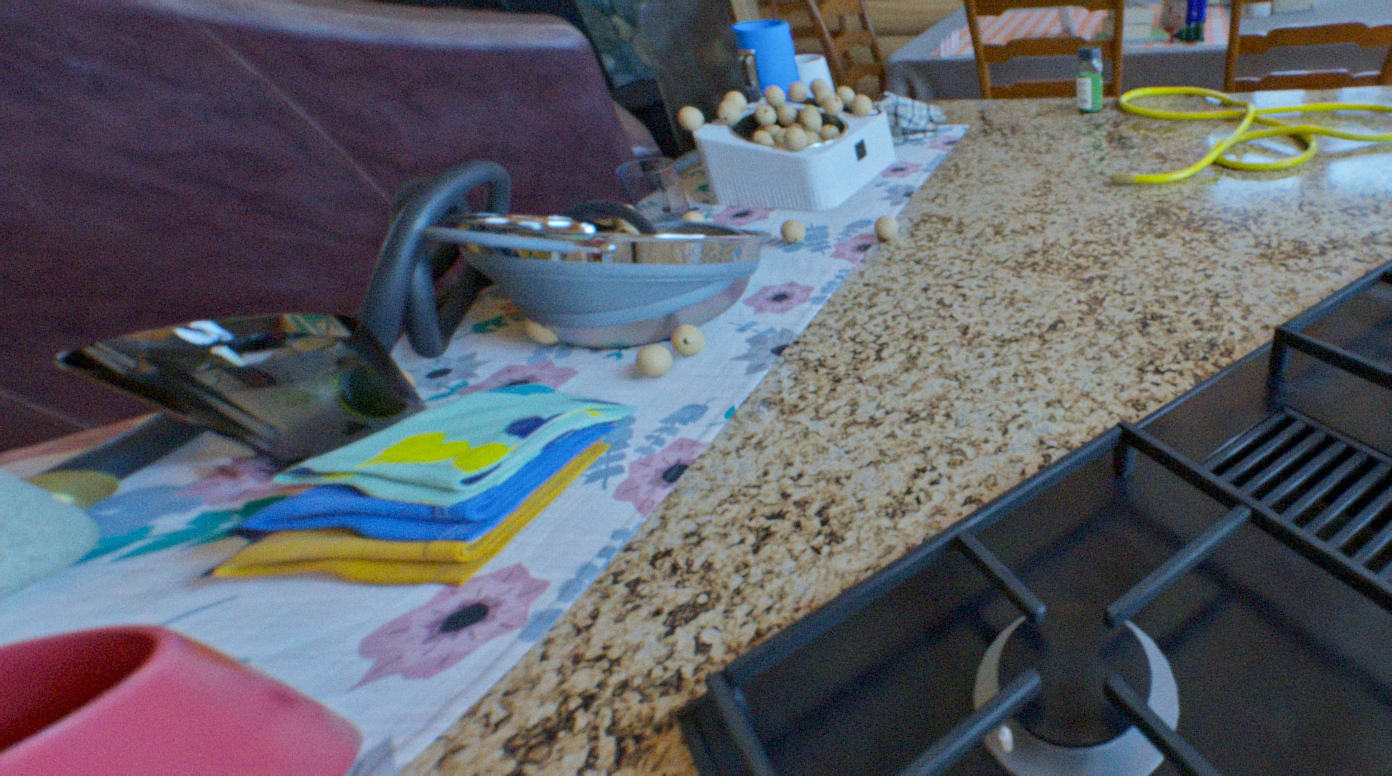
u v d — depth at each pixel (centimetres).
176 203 179.9
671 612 45.2
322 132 180.2
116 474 58.6
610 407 61.3
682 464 56.7
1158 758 35.0
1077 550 45.9
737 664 35.9
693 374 67.2
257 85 174.4
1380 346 62.4
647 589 46.9
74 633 36.5
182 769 35.4
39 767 33.1
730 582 46.8
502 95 188.4
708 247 68.5
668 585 47.0
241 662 37.3
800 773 35.8
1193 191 96.4
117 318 187.7
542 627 45.1
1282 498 49.2
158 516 56.8
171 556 53.7
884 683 39.3
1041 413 59.1
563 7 397.0
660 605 45.7
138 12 166.2
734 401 63.2
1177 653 39.6
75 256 181.1
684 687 41.0
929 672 39.7
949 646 40.9
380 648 45.5
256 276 189.1
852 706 38.4
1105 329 69.3
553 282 64.6
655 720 39.6
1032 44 208.0
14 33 166.3
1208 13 282.3
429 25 177.9
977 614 42.5
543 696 41.5
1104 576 44.1
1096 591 43.3
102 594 51.8
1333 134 106.4
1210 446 53.3
